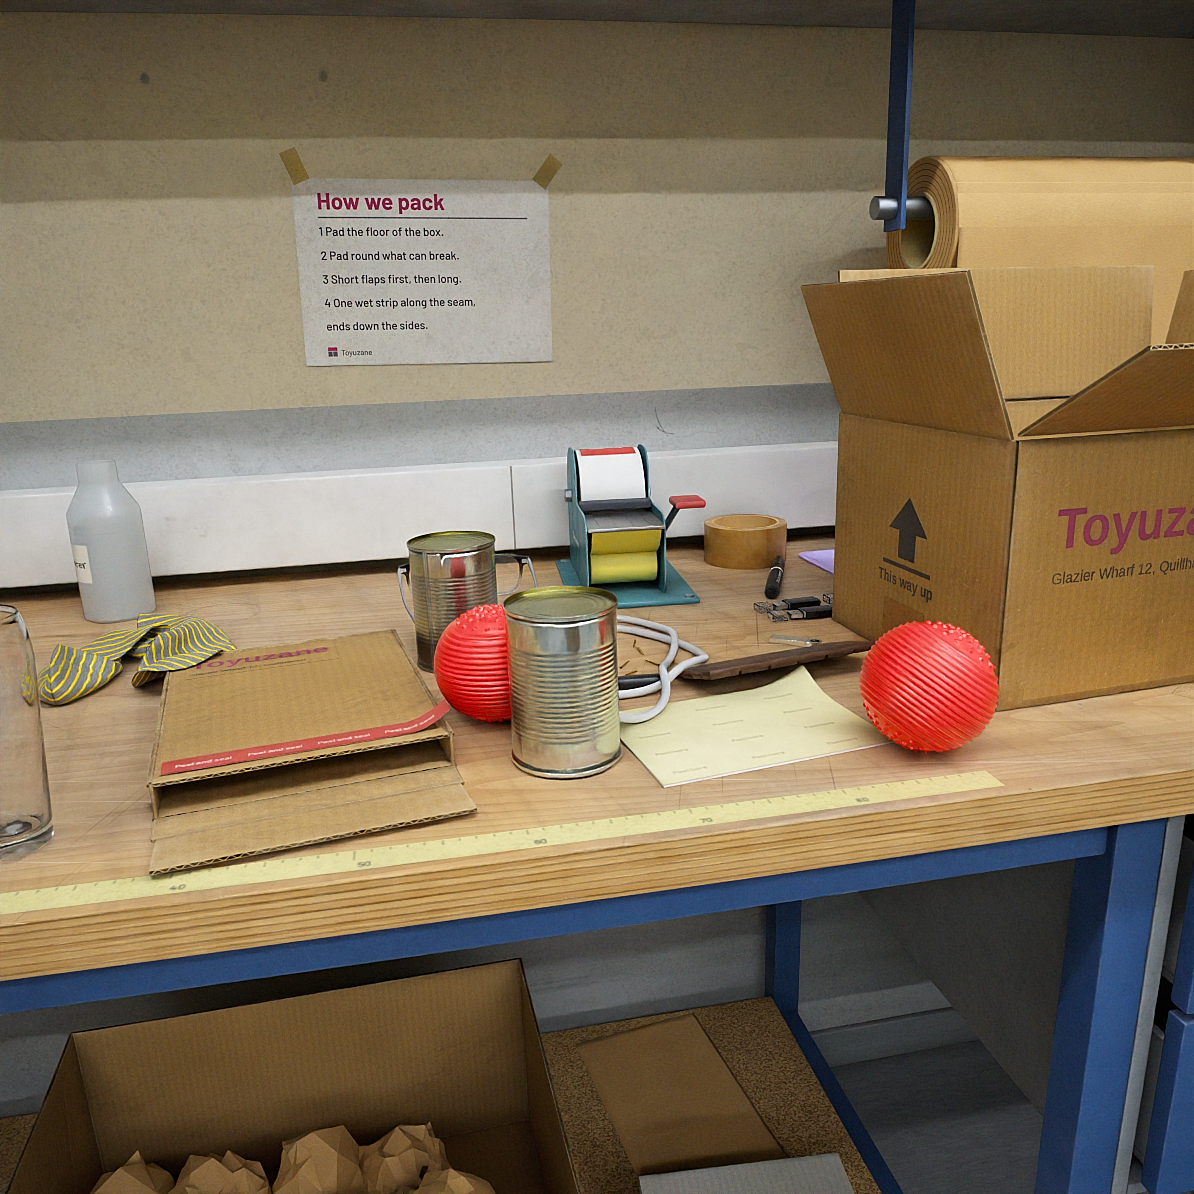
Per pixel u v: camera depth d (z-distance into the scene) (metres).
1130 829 0.673
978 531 0.716
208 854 0.547
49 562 1.098
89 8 0.995
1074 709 0.722
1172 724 0.690
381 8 1.035
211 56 1.059
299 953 0.584
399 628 0.971
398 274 1.153
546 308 1.197
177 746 0.647
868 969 1.565
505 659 0.688
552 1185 1.036
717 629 0.935
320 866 0.545
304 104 1.089
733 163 1.196
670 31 1.143
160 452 1.156
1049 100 1.252
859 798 0.601
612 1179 1.134
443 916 0.547
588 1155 1.168
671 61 1.152
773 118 1.191
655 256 1.208
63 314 1.097
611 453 1.102
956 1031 1.620
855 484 0.880
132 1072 1.079
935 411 0.742
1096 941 0.703
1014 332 0.927
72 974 0.559
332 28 1.075
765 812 0.588
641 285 1.214
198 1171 0.973
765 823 0.576
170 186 1.085
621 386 1.242
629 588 1.065
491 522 1.184
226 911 0.522
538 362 1.214
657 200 1.191
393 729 0.660
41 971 0.510
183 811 0.607
